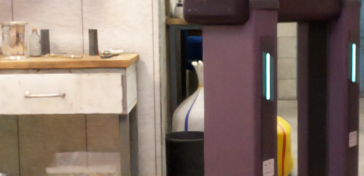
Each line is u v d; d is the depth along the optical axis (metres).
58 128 2.403
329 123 1.484
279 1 1.249
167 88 3.988
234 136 1.224
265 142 1.218
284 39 6.605
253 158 1.202
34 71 2.084
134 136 2.350
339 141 1.472
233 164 1.232
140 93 2.372
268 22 1.206
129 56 2.185
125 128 2.089
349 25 1.453
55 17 2.358
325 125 1.491
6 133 2.415
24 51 2.172
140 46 2.353
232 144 1.229
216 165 1.258
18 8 2.361
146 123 2.383
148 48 2.352
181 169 3.171
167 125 3.944
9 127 2.412
